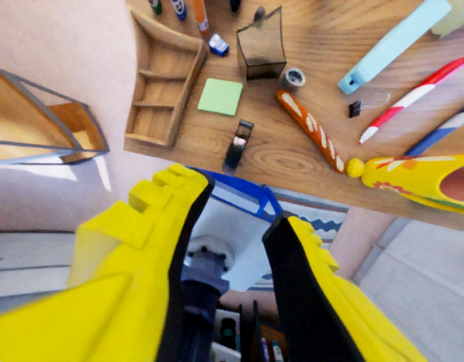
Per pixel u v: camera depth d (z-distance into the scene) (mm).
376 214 1077
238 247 442
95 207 1266
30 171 1200
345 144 283
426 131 268
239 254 448
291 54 248
